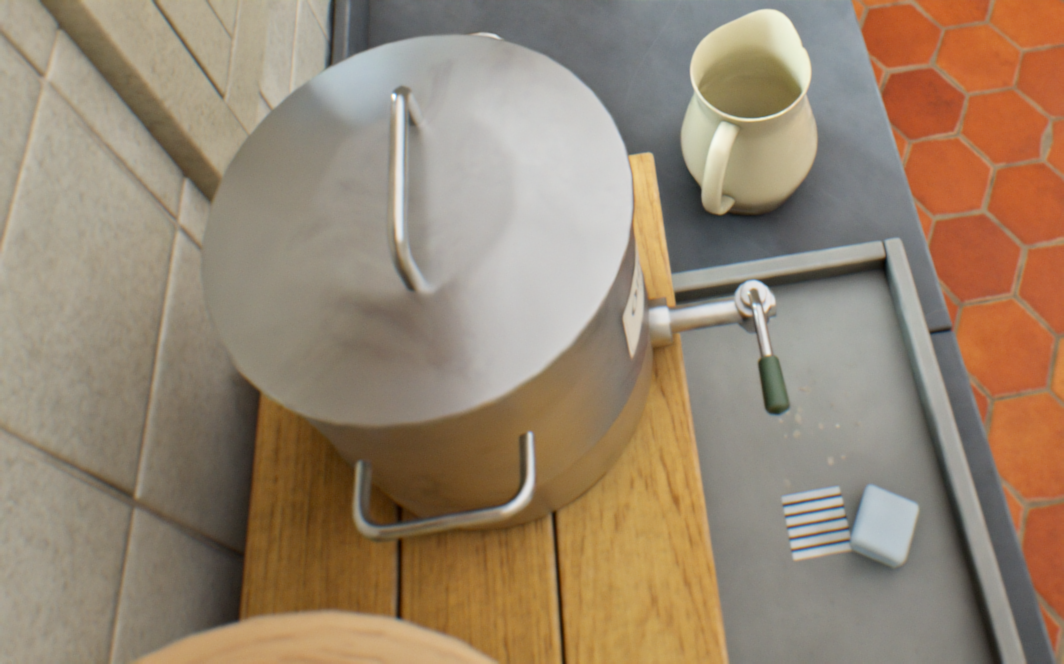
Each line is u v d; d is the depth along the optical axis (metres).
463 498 0.525
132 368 0.546
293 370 0.430
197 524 0.594
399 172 0.438
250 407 0.692
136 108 0.584
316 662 0.280
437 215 0.462
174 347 0.596
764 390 0.569
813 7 1.074
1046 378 1.691
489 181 0.471
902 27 2.115
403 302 0.439
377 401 0.422
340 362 0.430
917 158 1.936
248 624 0.288
